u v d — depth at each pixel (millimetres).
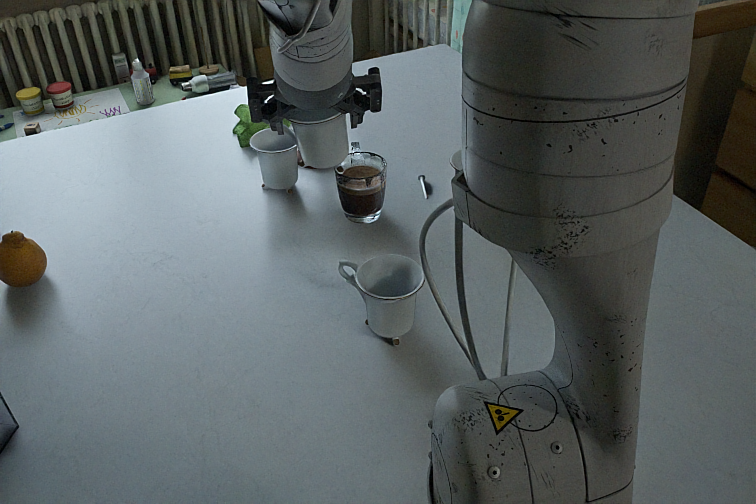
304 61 585
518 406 370
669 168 283
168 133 1317
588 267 290
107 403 801
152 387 819
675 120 269
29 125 1781
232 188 1158
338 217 1085
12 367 848
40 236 1064
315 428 767
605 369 336
